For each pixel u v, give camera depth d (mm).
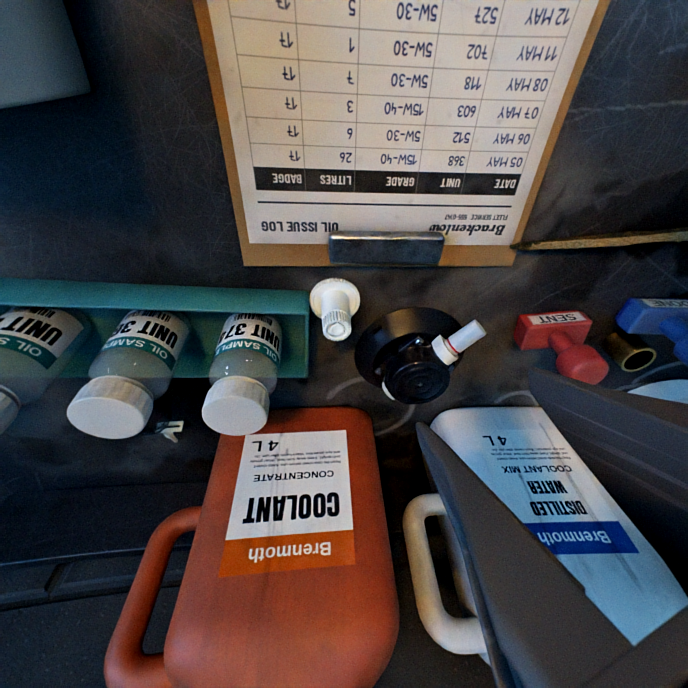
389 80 225
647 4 222
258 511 316
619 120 257
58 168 245
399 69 222
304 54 214
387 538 321
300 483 337
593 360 299
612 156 271
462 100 235
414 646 409
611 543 326
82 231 271
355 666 255
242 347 269
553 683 67
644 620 288
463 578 346
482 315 354
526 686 70
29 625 400
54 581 430
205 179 255
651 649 69
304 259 295
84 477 459
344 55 216
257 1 200
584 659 69
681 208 303
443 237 283
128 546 424
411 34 213
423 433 133
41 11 185
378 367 350
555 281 337
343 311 293
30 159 241
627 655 69
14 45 169
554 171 274
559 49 225
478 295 339
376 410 431
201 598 270
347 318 291
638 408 120
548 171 273
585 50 227
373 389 407
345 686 252
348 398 413
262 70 217
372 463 368
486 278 328
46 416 386
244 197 260
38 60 181
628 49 233
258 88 222
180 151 243
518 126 248
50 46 189
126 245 280
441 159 256
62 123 230
